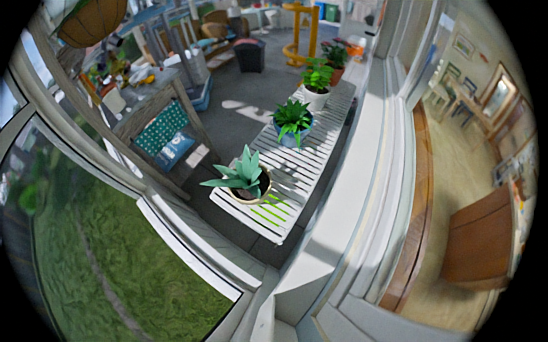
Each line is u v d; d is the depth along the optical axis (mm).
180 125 767
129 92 631
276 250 1008
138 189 579
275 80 2022
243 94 1897
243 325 165
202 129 1039
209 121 1694
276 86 1942
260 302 293
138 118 599
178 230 532
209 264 443
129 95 609
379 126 398
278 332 145
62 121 191
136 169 695
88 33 131
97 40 184
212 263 468
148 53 1924
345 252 244
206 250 493
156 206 586
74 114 3420
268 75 2107
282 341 121
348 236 264
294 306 205
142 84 645
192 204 1219
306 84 706
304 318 184
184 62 1346
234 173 466
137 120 598
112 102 477
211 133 1597
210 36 2536
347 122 1551
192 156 1197
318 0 4179
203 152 1207
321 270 237
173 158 1101
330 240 265
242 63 2060
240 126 1612
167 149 1122
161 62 1295
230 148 1478
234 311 239
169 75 631
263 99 1813
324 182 1241
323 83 571
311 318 167
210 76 1930
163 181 911
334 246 258
